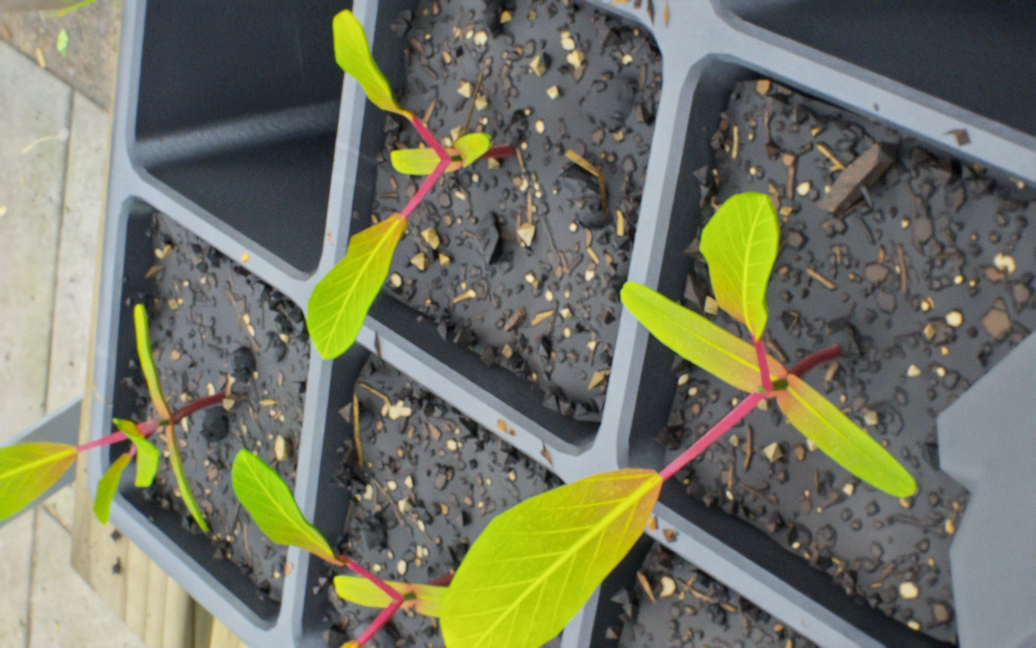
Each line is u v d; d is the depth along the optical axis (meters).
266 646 0.294
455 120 0.253
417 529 0.271
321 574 0.283
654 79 0.224
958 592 0.063
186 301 0.308
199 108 0.309
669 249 0.221
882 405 0.206
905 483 0.192
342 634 0.286
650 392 0.228
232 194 0.297
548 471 0.245
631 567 0.238
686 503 0.227
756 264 0.176
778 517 0.218
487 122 0.248
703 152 0.218
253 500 0.249
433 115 0.256
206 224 0.290
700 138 0.217
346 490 0.282
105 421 0.323
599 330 0.237
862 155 0.200
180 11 0.301
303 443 0.278
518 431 0.242
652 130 0.226
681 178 0.218
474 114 0.250
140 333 0.296
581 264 0.239
